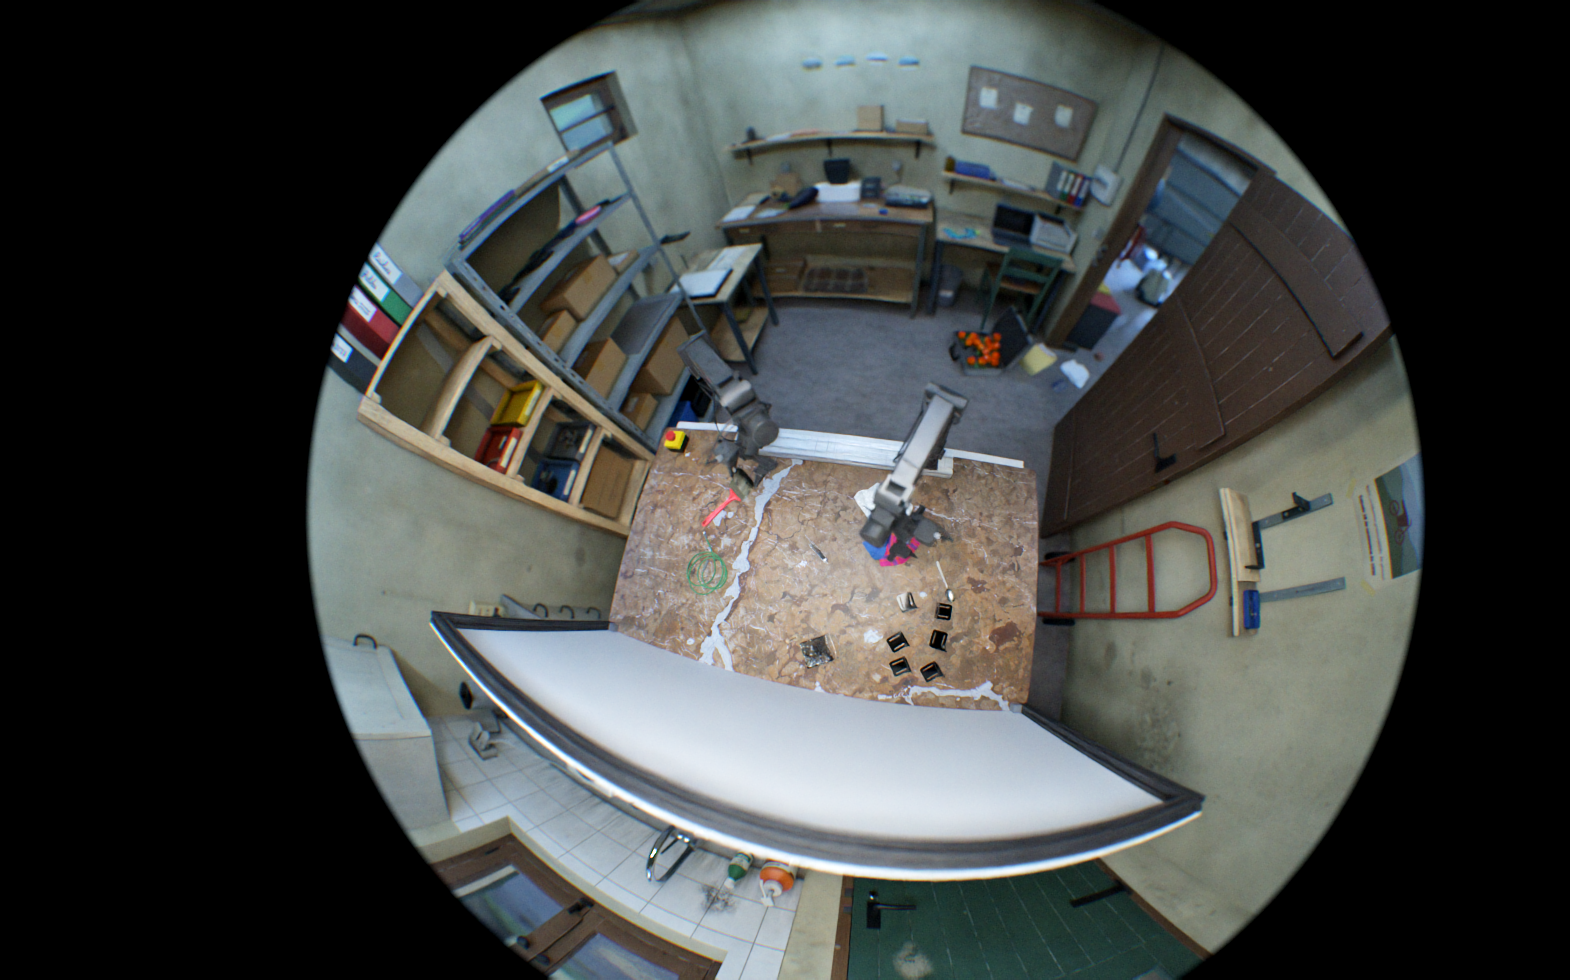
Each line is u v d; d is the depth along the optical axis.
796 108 1.104
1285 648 0.375
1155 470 0.897
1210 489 0.784
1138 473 1.003
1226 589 0.663
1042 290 1.842
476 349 0.467
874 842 0.232
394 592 0.314
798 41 0.580
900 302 2.450
